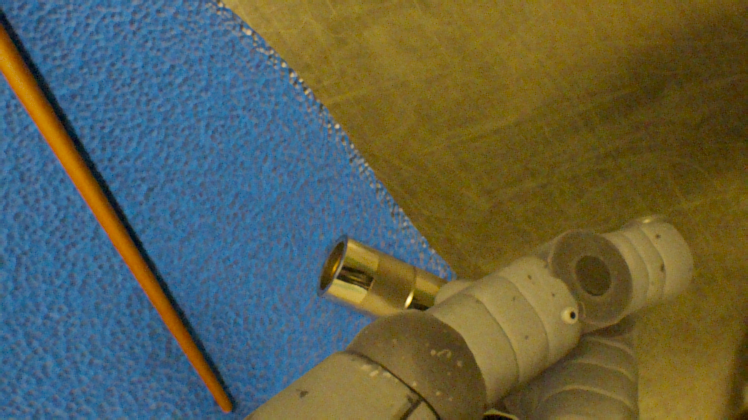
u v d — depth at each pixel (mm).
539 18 237
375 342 89
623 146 248
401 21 219
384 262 193
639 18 253
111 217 180
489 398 92
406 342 87
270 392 199
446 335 90
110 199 186
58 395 180
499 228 229
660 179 254
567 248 104
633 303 110
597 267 104
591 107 244
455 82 225
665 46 257
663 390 251
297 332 202
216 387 190
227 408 191
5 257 177
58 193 182
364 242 197
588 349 114
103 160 186
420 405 82
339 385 82
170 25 192
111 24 187
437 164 222
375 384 82
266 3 204
